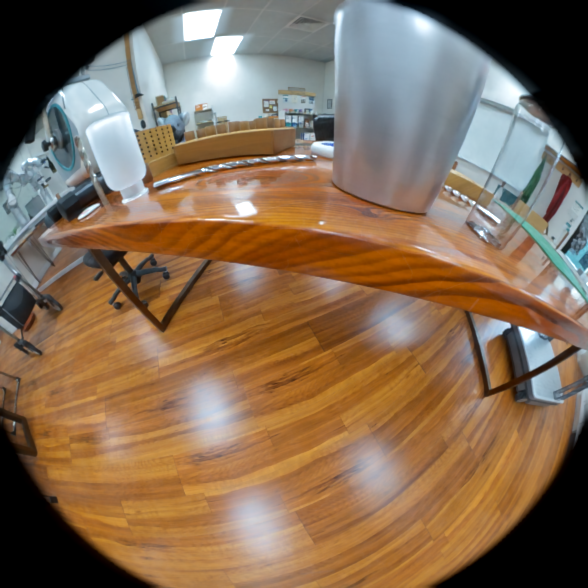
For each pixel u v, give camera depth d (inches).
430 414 24.46
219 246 5.32
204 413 25.60
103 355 29.68
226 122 127.26
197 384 28.57
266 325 36.36
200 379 29.18
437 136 2.77
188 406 26.01
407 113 2.60
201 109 99.50
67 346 29.27
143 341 32.96
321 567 9.68
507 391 23.45
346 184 5.49
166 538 10.30
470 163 62.75
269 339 34.50
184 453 21.01
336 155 5.24
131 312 37.59
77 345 30.05
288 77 106.07
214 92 97.43
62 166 7.84
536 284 3.43
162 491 16.05
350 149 4.43
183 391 27.54
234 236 4.87
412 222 4.72
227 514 15.60
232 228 4.65
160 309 38.36
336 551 11.62
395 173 4.12
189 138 10.74
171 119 16.06
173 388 27.65
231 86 98.39
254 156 11.22
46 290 44.05
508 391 23.37
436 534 9.83
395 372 30.03
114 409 23.07
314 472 20.57
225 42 48.36
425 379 28.64
